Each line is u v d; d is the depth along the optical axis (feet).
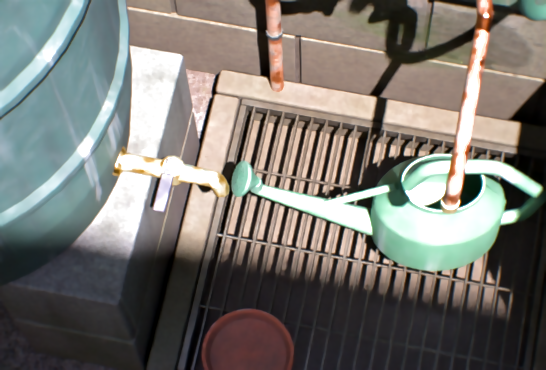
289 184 7.994
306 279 7.792
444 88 7.864
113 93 5.866
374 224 7.324
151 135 6.831
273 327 7.384
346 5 7.223
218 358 7.334
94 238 6.649
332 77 8.027
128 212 6.692
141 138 6.826
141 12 7.761
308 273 7.513
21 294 6.699
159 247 7.300
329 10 7.308
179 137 7.300
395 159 7.732
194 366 7.346
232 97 7.884
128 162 6.419
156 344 7.386
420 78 7.812
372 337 7.396
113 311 6.638
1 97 4.923
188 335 7.402
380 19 7.284
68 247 6.636
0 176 5.400
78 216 6.286
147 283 7.165
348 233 7.586
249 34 7.738
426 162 7.349
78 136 5.703
